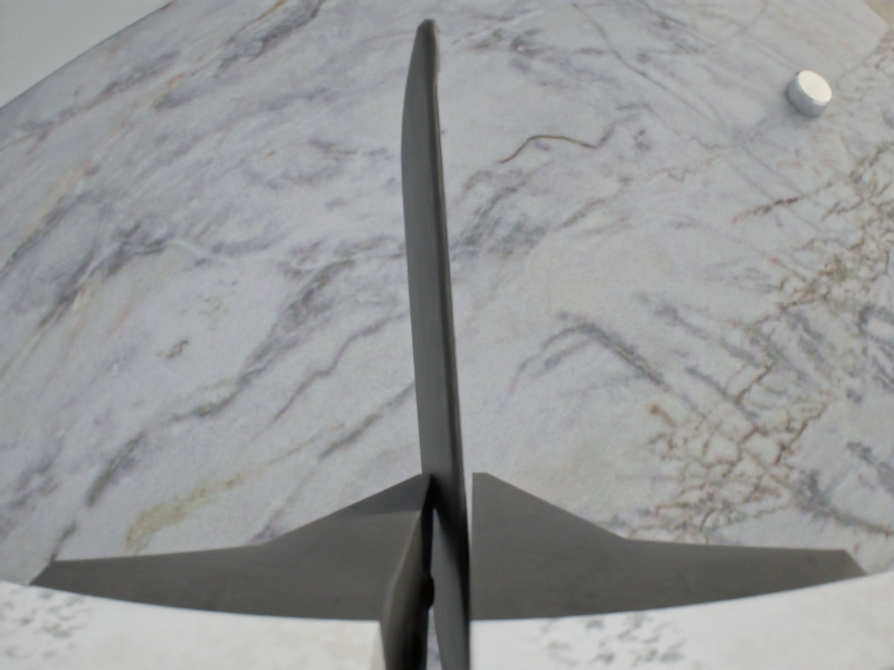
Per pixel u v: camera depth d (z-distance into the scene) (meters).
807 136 0.419
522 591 0.053
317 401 0.338
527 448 0.336
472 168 0.388
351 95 0.402
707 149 0.406
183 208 0.369
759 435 0.345
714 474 0.337
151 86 0.398
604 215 0.384
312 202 0.375
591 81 0.417
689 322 0.365
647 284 0.371
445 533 0.096
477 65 0.415
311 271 0.361
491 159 0.391
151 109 0.392
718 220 0.389
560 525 0.073
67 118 0.388
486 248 0.372
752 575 0.052
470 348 0.352
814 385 0.357
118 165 0.377
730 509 0.331
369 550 0.066
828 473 0.340
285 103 0.397
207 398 0.334
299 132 0.390
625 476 0.334
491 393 0.345
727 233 0.386
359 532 0.073
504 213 0.380
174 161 0.380
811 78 0.417
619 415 0.345
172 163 0.379
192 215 0.368
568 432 0.340
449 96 0.405
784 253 0.385
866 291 0.381
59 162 0.376
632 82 0.420
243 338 0.346
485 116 0.402
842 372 0.361
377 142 0.391
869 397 0.357
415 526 0.076
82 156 0.378
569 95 0.412
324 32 0.419
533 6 0.438
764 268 0.380
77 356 0.336
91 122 0.387
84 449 0.320
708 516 0.329
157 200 0.370
